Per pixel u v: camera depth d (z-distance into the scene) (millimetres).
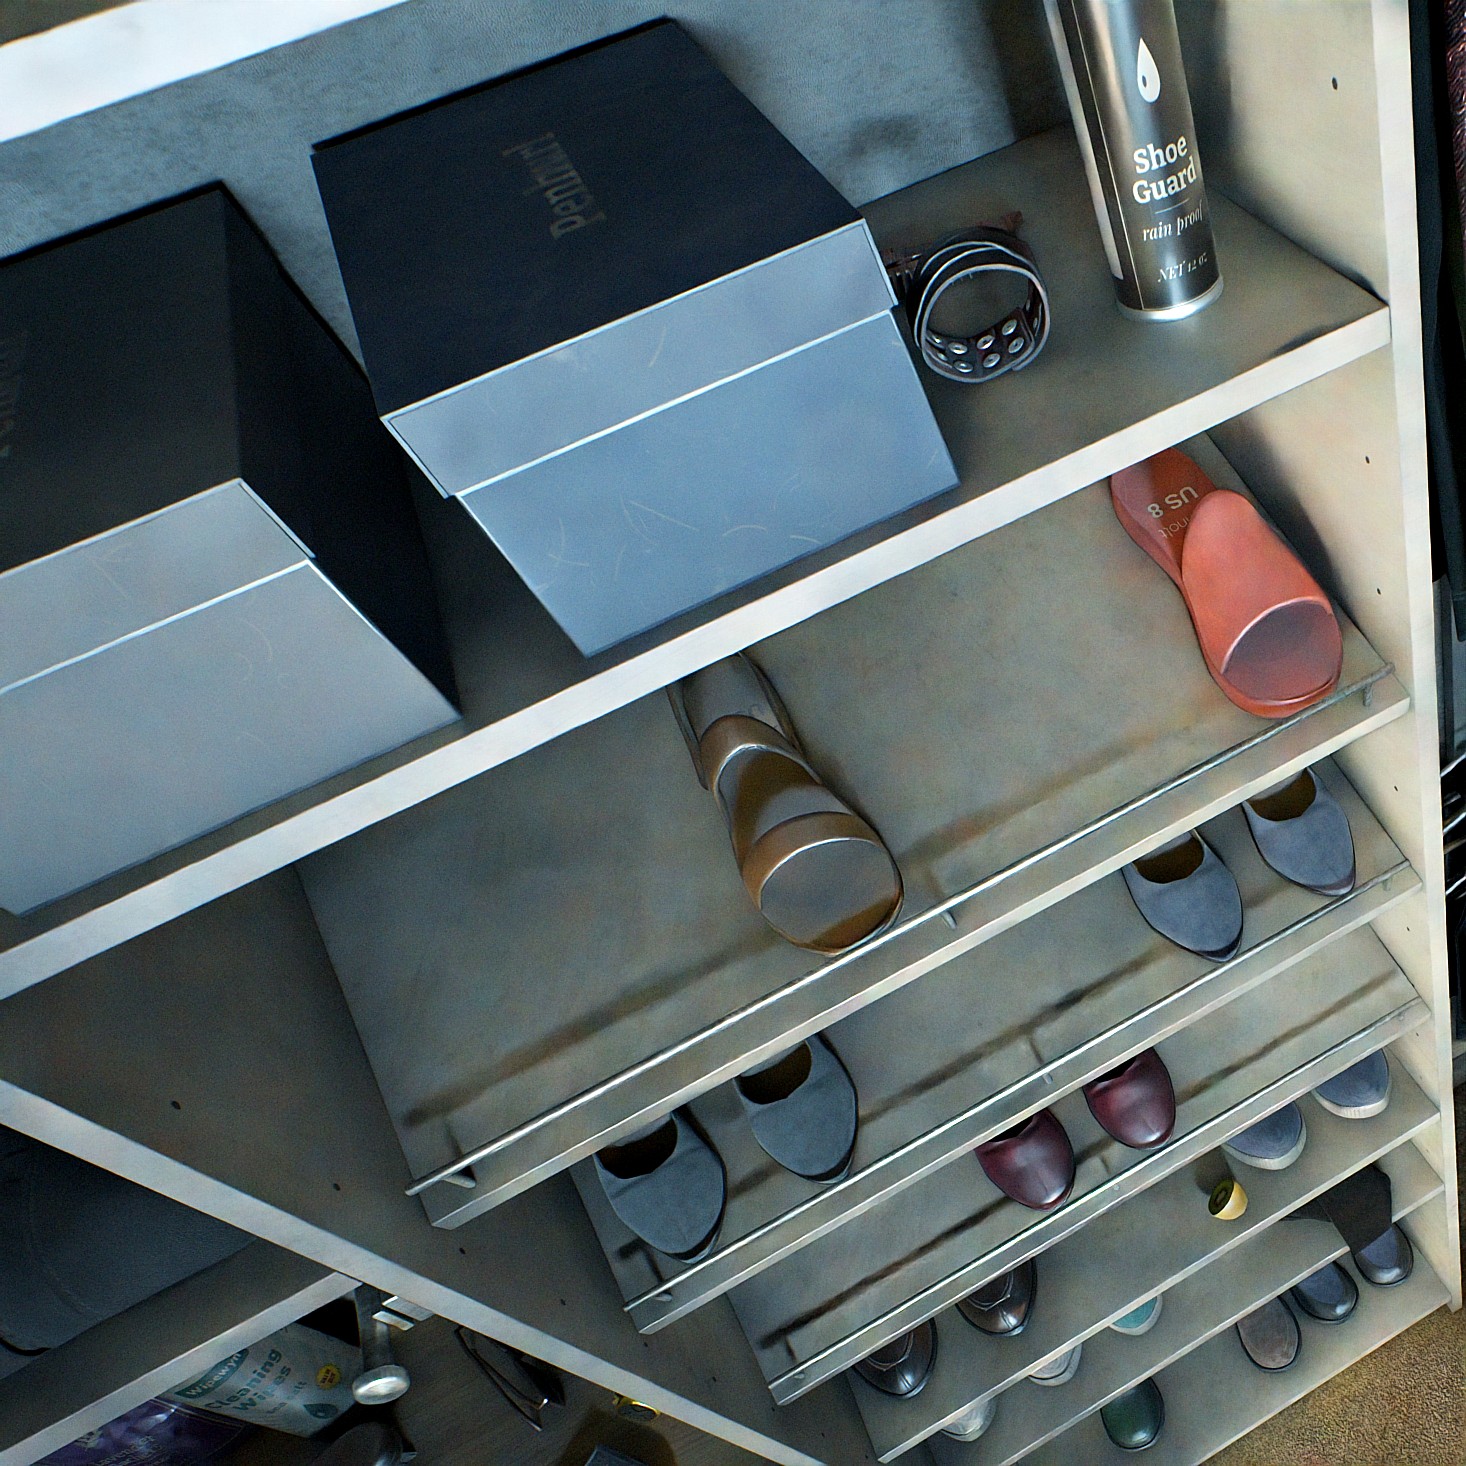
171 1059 586
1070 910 1008
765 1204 922
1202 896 977
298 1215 610
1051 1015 975
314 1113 670
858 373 519
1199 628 834
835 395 521
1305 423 767
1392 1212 1522
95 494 441
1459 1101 2177
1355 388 689
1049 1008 978
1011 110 777
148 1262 615
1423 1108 1372
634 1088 743
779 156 524
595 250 497
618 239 500
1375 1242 1908
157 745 481
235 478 432
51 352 518
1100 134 565
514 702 534
